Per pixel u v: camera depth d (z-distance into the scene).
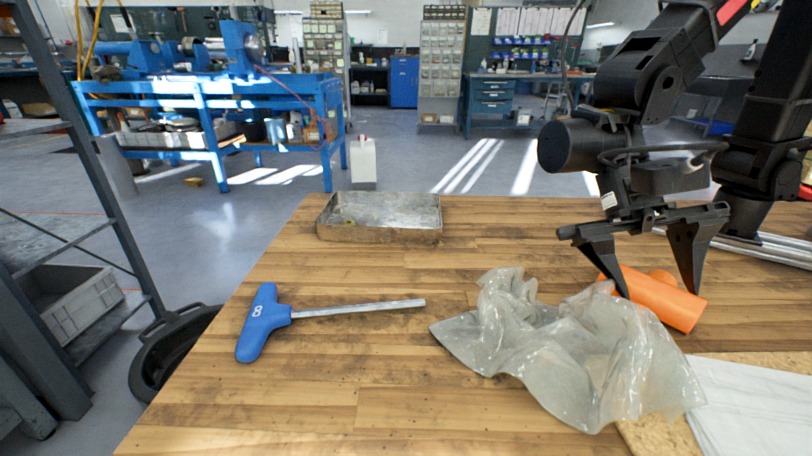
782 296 0.391
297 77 2.523
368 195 0.615
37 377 0.984
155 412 0.263
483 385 0.285
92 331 1.241
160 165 3.597
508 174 3.370
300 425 0.254
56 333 1.148
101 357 1.323
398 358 0.310
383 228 0.487
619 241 0.506
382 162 3.733
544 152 0.384
